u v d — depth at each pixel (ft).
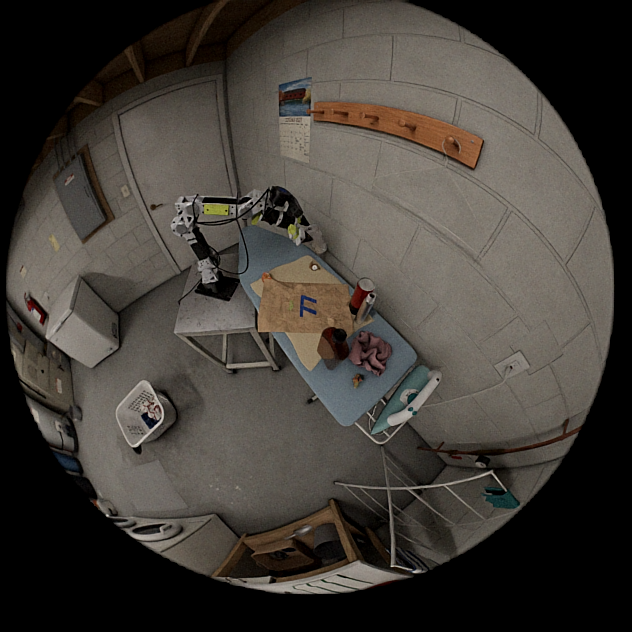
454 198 1.154
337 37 0.622
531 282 0.768
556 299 0.534
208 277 2.394
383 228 2.031
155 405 3.243
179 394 3.793
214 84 2.506
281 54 1.197
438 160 1.082
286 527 1.636
